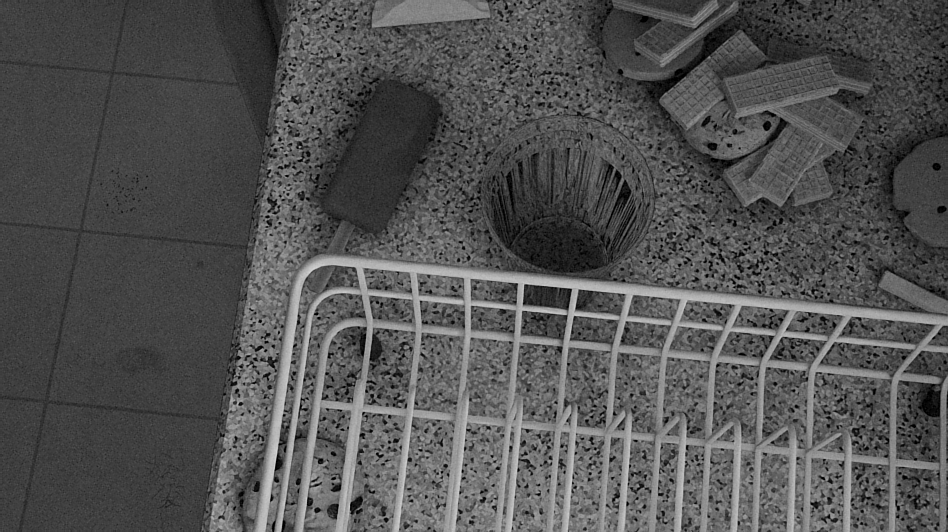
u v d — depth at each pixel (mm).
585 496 868
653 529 839
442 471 873
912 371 893
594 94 951
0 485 1782
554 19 968
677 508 768
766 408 886
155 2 1991
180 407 1814
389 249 917
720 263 915
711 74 910
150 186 1906
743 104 888
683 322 824
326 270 901
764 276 912
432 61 958
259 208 927
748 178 904
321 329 900
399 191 914
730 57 912
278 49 1372
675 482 871
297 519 839
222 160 1918
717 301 778
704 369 893
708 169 935
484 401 886
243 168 1915
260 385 889
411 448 877
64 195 1902
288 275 911
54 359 1832
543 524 863
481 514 865
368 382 890
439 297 828
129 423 1807
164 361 1832
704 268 914
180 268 1871
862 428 882
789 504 769
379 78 954
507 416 860
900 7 972
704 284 910
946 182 916
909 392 889
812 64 903
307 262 782
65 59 1963
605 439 856
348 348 897
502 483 847
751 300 776
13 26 1979
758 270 914
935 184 916
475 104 949
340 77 954
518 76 955
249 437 879
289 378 890
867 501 868
